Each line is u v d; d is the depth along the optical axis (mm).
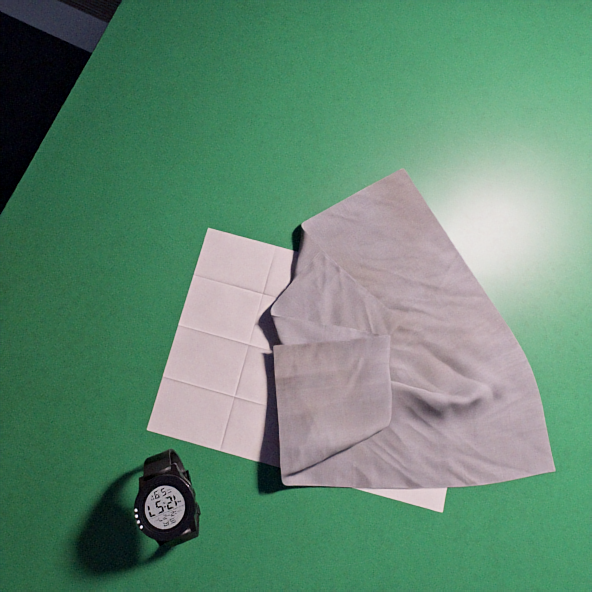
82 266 431
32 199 441
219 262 435
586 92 480
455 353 426
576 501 407
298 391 402
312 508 399
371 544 395
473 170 461
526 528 402
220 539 392
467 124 470
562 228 453
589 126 473
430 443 411
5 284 426
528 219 453
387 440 410
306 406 395
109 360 416
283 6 488
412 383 420
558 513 405
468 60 483
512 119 472
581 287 442
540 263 445
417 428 412
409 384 419
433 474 406
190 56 474
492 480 407
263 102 467
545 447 413
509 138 468
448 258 442
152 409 410
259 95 468
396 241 444
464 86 477
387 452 408
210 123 461
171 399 411
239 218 444
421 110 471
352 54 480
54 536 389
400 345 425
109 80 466
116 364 416
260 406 413
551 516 404
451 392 415
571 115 475
